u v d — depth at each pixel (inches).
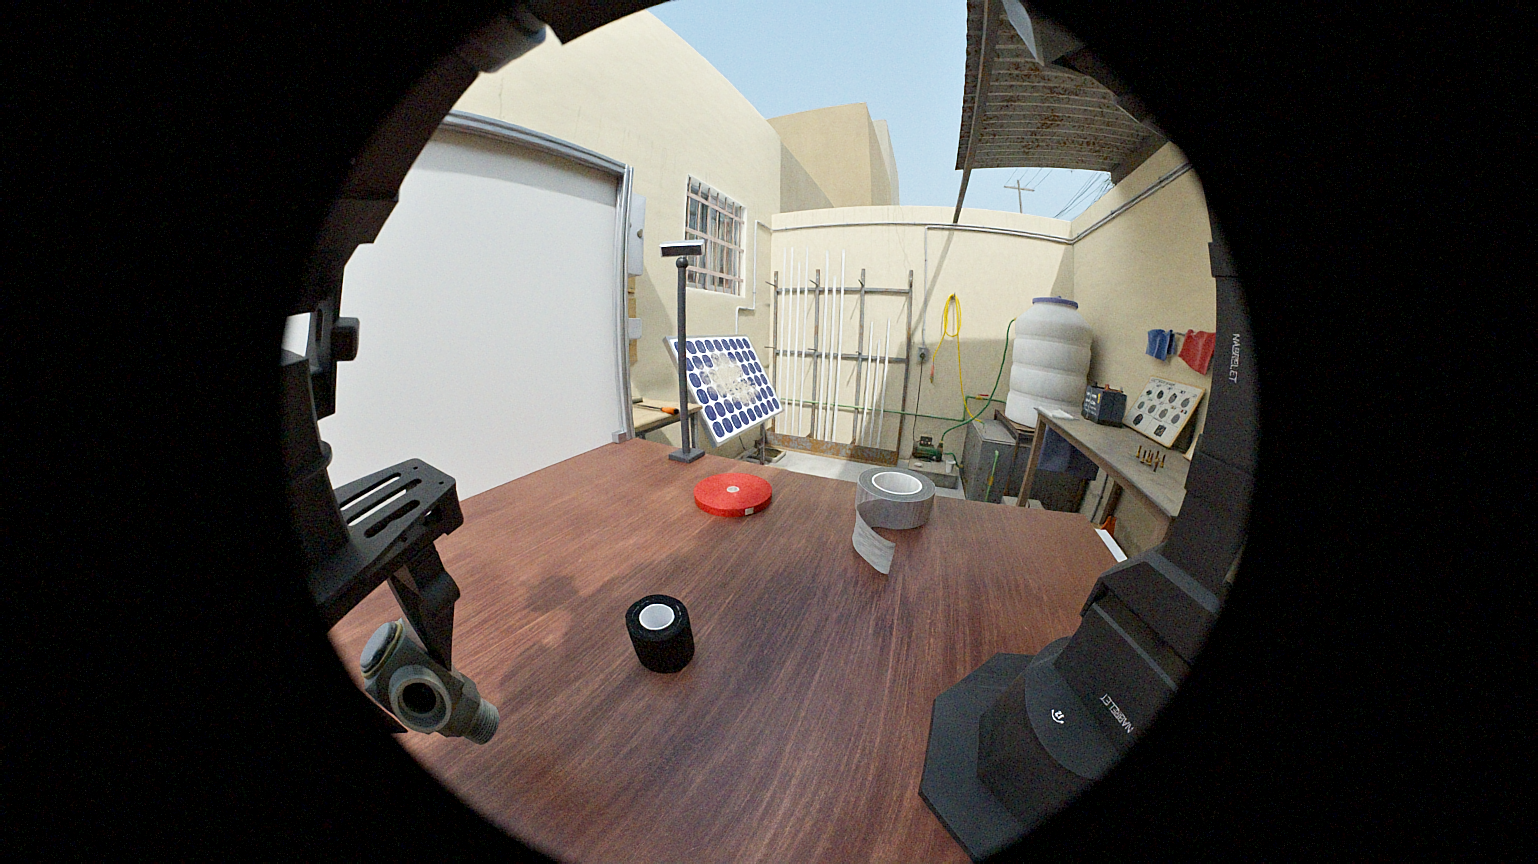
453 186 12.60
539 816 3.02
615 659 9.12
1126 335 47.47
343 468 9.08
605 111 43.53
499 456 20.49
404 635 3.22
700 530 17.86
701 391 70.07
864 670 9.17
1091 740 2.73
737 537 17.37
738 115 81.77
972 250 87.27
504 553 13.46
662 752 6.05
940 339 99.50
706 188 80.22
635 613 9.38
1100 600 4.60
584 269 25.35
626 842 3.14
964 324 94.74
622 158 51.58
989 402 89.96
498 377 19.84
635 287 64.06
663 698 7.92
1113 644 3.64
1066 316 60.11
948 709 6.83
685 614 9.62
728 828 4.02
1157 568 3.13
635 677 8.54
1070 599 10.20
